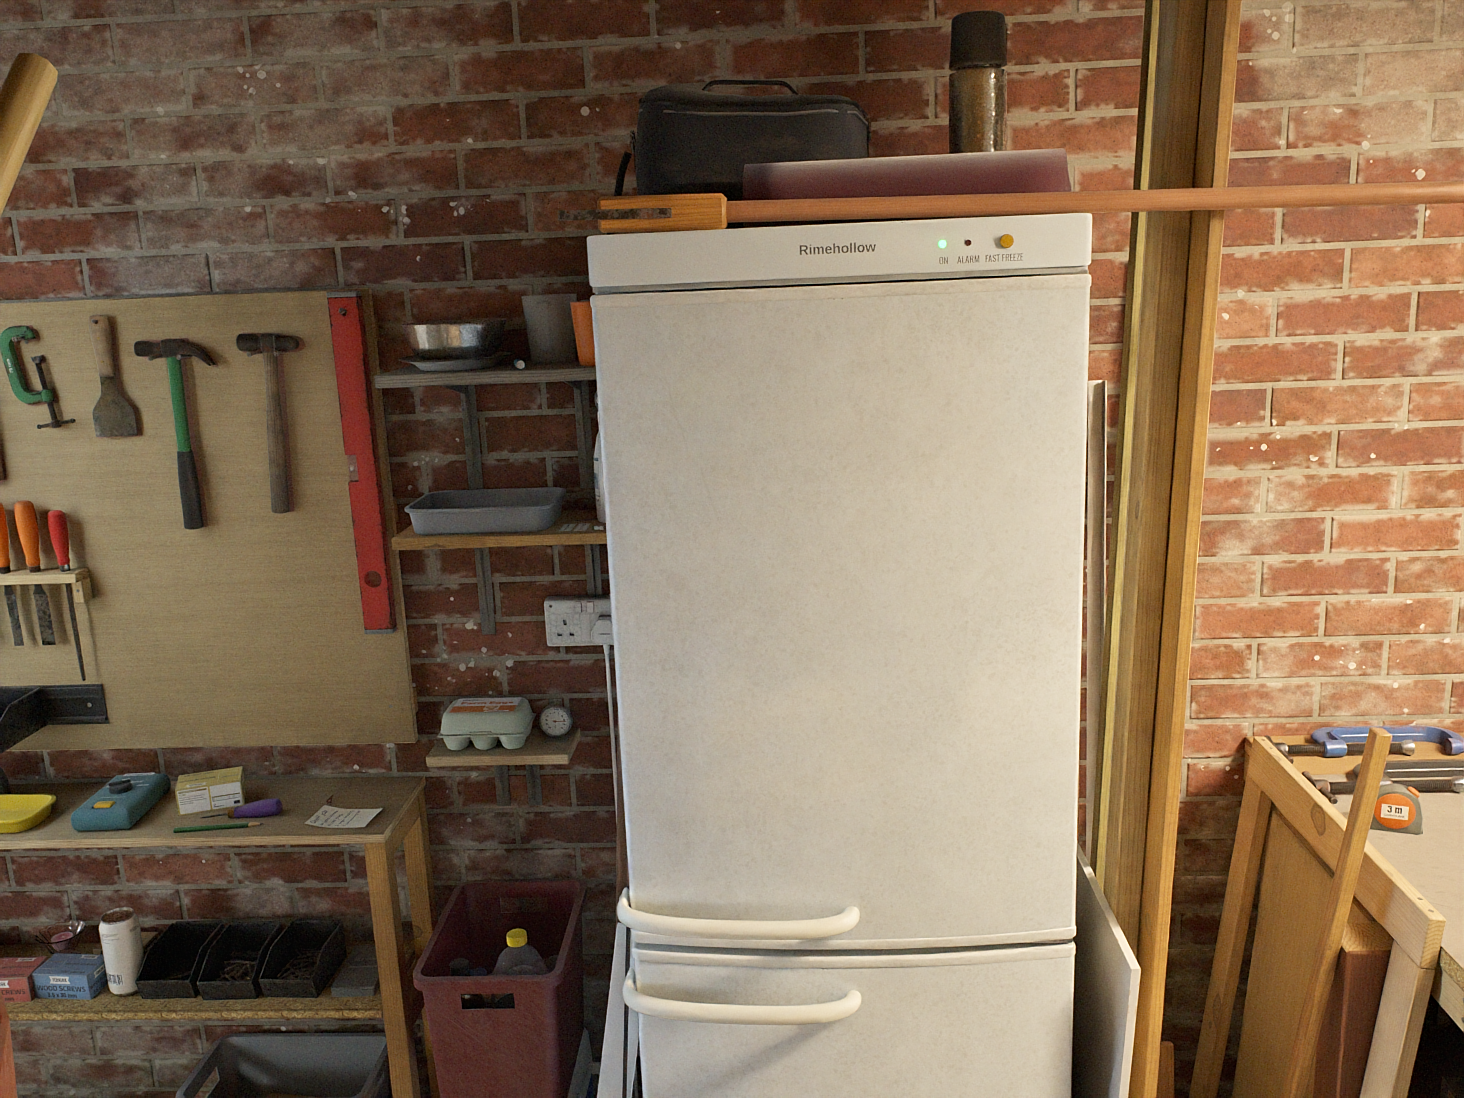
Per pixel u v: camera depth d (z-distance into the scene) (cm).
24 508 220.2
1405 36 197.7
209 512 222.5
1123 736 172.7
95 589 227.0
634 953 171.7
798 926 161.5
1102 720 198.6
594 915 241.2
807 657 157.9
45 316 216.0
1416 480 213.4
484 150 209.4
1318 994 168.9
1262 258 206.5
